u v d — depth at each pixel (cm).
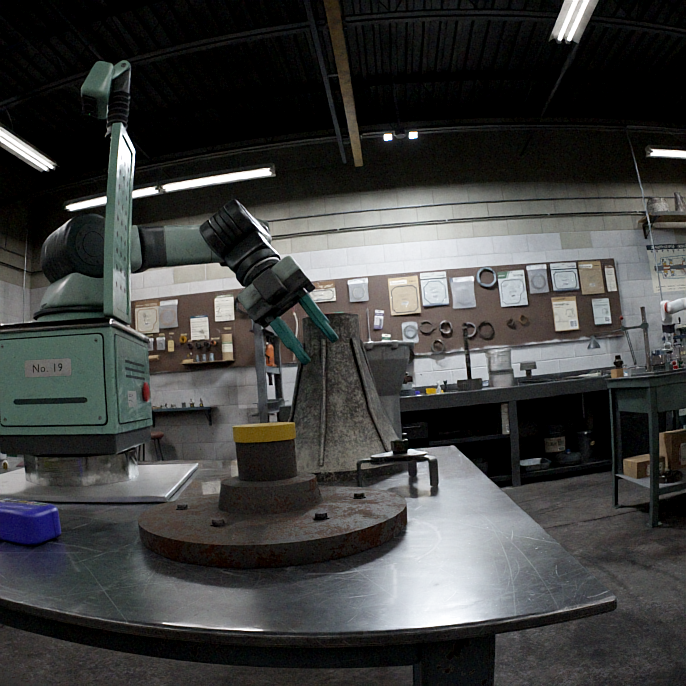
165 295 616.1
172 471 87.5
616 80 499.0
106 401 69.0
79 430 68.0
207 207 622.5
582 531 286.8
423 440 541.8
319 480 76.7
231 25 407.0
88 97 73.5
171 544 38.9
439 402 467.6
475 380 470.5
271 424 50.2
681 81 485.1
